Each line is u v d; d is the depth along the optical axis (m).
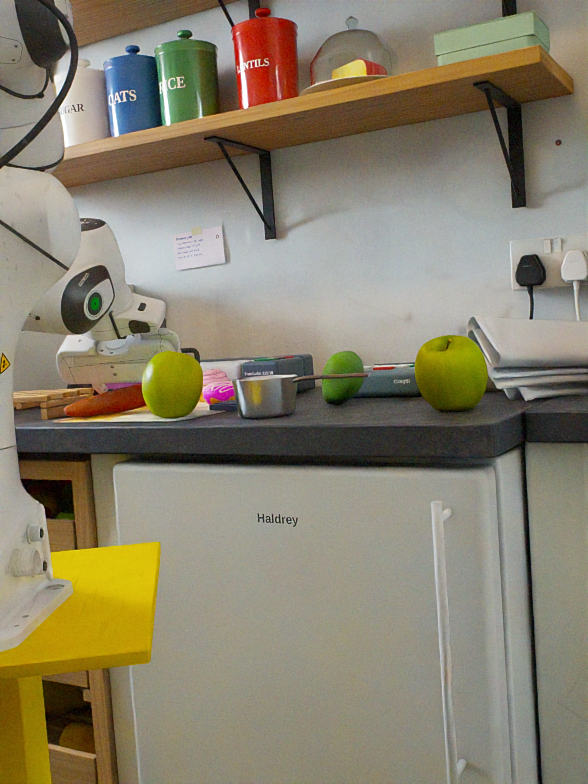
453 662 1.029
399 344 1.662
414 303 1.636
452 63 1.321
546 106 1.486
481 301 1.575
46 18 0.922
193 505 1.190
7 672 0.637
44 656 0.647
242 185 1.675
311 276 1.735
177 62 1.626
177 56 1.625
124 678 1.351
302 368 1.593
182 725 1.237
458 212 1.580
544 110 1.488
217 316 1.853
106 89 1.781
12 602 0.725
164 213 1.891
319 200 1.709
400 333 1.658
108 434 1.240
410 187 1.620
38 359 1.738
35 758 0.798
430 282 1.617
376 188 1.651
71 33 0.798
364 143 1.652
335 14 1.657
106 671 1.366
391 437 1.031
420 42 1.584
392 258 1.651
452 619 1.024
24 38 0.926
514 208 1.531
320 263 1.722
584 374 1.212
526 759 1.112
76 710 1.733
